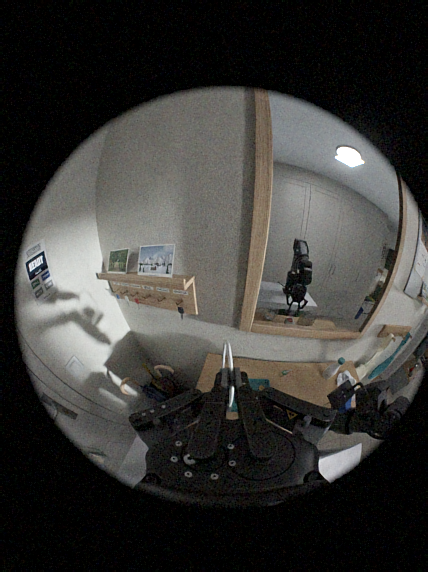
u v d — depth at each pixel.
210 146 0.170
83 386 0.255
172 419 0.055
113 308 0.527
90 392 0.284
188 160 0.198
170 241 0.333
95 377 0.350
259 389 0.408
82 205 0.203
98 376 0.372
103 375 0.408
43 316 0.124
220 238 0.309
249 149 0.166
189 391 0.081
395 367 0.545
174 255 0.356
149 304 0.468
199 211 0.278
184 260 0.359
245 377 0.110
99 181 0.205
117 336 0.555
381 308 0.283
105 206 0.275
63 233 0.169
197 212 0.280
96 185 0.213
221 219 0.282
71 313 0.271
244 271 0.346
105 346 0.461
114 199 0.262
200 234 0.311
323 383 0.391
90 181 0.172
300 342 0.451
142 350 0.782
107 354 0.467
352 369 0.404
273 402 0.067
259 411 0.054
